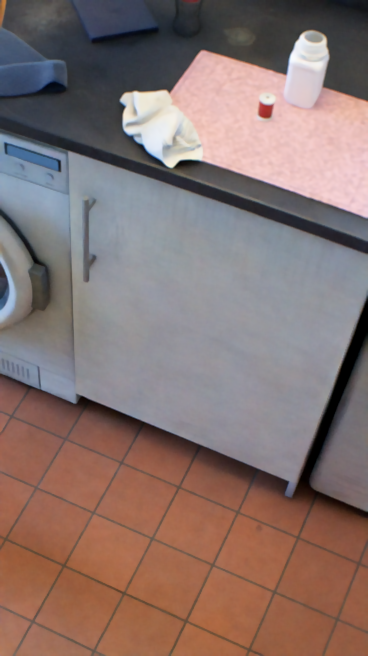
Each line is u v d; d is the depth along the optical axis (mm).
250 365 1856
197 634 2051
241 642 2040
